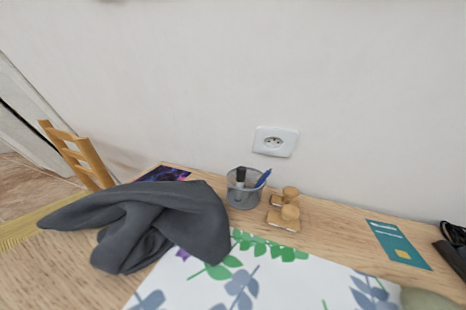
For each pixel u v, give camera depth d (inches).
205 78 9.84
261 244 9.15
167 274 7.60
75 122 20.79
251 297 6.87
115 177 31.58
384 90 7.14
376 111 7.82
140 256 7.47
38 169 55.91
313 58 7.24
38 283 7.16
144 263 7.74
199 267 7.93
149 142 17.64
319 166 11.49
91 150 14.18
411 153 8.61
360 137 8.99
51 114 20.75
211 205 9.96
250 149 12.78
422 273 7.96
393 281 7.60
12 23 12.39
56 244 8.86
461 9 5.04
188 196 10.93
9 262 7.94
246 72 8.72
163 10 8.04
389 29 5.85
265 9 6.66
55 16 10.55
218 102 10.73
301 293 7.05
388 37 5.99
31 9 10.84
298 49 7.21
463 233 9.52
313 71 7.59
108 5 8.83
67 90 16.21
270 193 13.48
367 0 5.56
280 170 13.25
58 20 10.69
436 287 7.42
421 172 9.15
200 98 11.02
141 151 19.87
